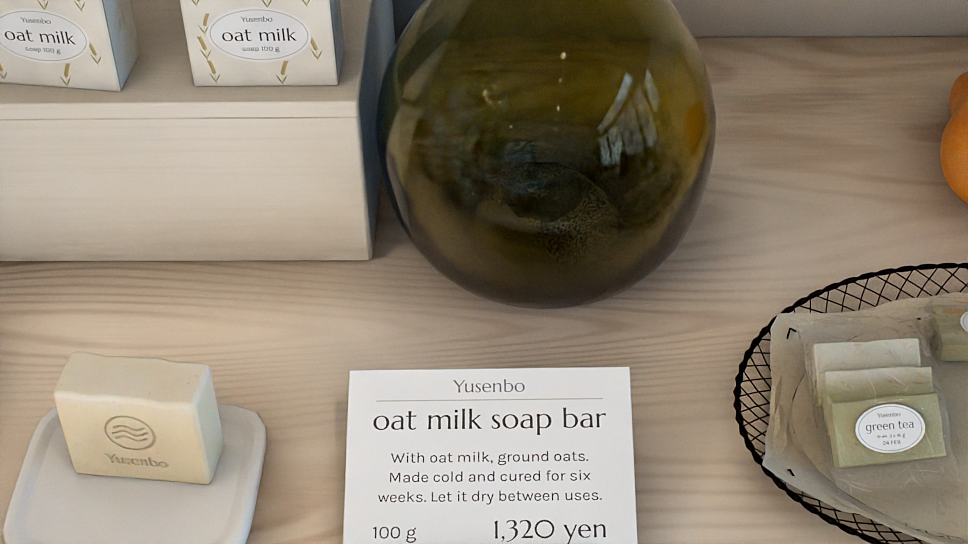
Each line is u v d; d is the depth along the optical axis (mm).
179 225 880
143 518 758
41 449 788
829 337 808
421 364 841
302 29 811
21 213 877
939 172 939
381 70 942
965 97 918
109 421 748
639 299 871
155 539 749
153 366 751
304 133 837
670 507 771
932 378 784
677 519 766
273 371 840
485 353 845
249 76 831
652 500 774
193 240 887
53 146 846
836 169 943
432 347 849
